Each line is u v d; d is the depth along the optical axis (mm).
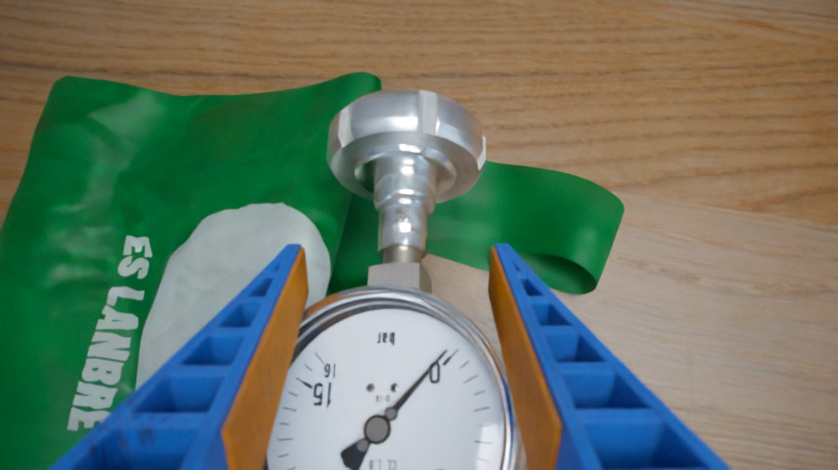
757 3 314
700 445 84
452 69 316
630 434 90
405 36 322
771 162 293
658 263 284
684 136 299
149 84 325
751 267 281
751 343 273
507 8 322
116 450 87
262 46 326
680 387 270
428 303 146
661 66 308
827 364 268
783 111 298
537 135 304
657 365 273
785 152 293
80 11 339
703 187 292
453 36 320
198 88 322
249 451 99
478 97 311
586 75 310
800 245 282
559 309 122
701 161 295
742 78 304
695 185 292
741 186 291
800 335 272
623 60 311
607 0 320
